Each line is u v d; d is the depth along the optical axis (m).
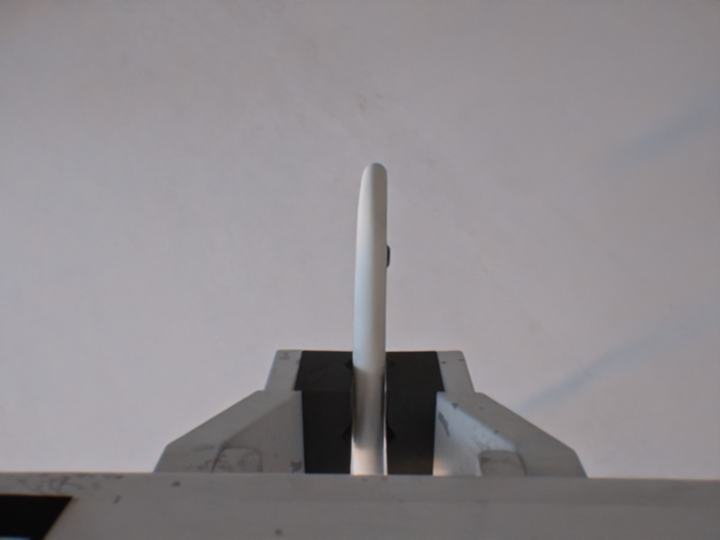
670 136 0.355
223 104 0.372
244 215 0.353
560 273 0.337
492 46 0.374
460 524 0.061
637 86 0.364
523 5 0.381
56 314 0.343
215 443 0.086
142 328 0.339
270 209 0.353
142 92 0.376
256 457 0.083
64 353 0.337
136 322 0.340
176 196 0.358
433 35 0.378
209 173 0.361
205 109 0.371
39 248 0.353
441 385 0.103
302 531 0.060
